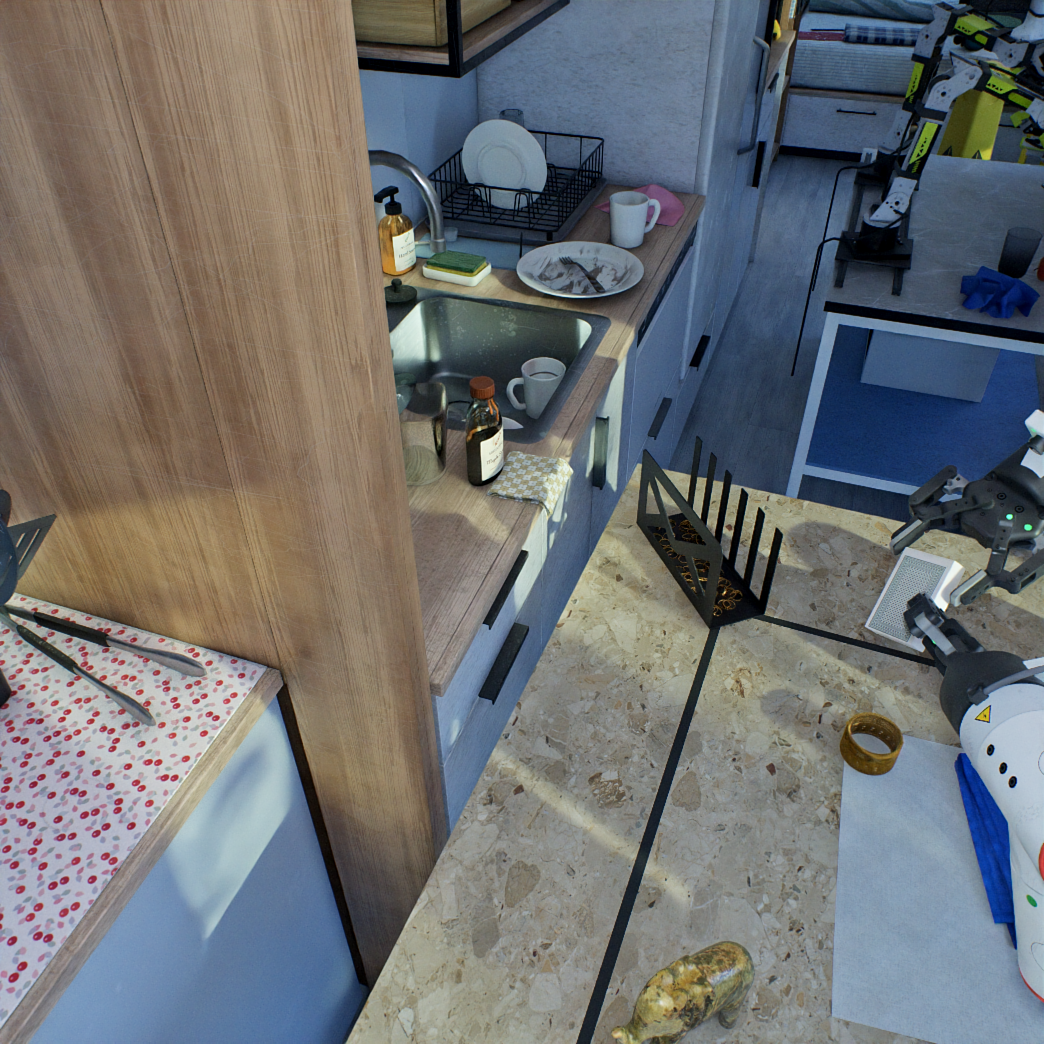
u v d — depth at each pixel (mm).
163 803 940
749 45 2400
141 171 703
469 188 2022
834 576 1398
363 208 681
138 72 650
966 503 893
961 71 2080
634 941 974
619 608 1351
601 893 1015
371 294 723
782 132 4993
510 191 2027
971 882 1019
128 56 645
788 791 1112
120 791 951
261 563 962
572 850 1055
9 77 691
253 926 1186
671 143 2164
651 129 2160
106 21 634
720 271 2868
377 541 876
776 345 3497
